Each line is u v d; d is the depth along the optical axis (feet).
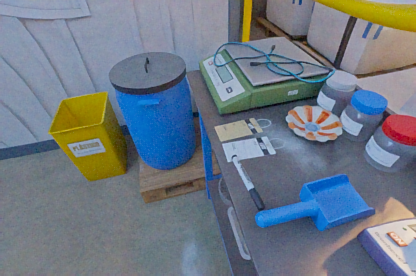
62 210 4.565
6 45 4.138
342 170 1.599
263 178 1.575
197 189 4.760
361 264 1.156
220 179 3.942
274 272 1.146
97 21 4.182
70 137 4.085
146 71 3.519
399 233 1.148
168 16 4.429
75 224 4.335
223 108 2.000
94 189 4.930
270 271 1.150
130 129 4.005
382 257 1.104
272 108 2.160
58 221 4.390
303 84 2.049
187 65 5.287
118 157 4.813
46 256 3.937
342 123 1.811
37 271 3.799
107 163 4.805
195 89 2.464
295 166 1.642
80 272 3.713
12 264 3.935
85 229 4.258
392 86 6.145
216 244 3.995
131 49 4.718
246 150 1.771
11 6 3.793
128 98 3.431
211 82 2.290
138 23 4.408
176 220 4.348
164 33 4.634
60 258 3.891
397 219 1.324
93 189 4.931
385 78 6.471
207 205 4.553
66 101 4.718
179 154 4.389
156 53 4.071
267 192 1.494
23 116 5.077
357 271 1.134
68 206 4.631
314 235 1.275
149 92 3.277
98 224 4.330
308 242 1.248
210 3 4.495
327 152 1.728
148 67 3.677
